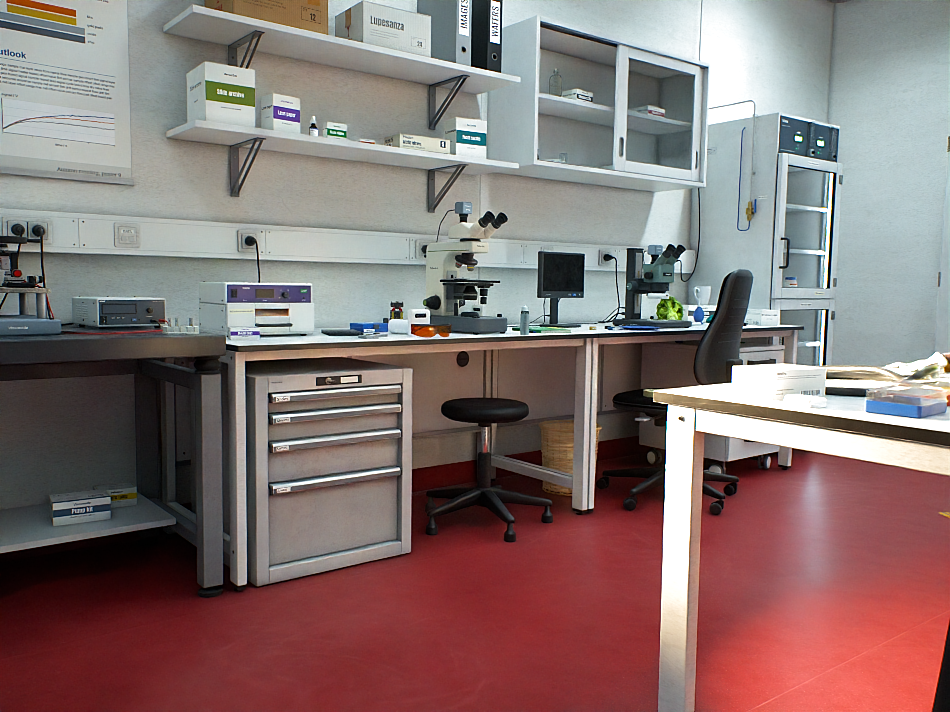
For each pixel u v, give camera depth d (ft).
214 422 8.000
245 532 8.217
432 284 10.986
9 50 8.724
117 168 9.447
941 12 16.466
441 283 10.847
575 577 8.801
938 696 1.164
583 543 9.967
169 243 9.632
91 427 9.509
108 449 9.641
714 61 15.806
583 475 11.107
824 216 15.640
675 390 4.931
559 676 6.574
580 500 11.161
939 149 16.585
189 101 9.611
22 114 8.838
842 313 18.274
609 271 14.523
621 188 14.537
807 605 8.145
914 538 10.419
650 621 7.681
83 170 9.236
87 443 9.497
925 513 11.598
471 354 12.481
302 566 8.653
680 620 4.839
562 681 6.493
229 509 8.849
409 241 11.641
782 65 17.152
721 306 11.101
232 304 8.891
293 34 9.587
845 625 7.682
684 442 4.756
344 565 8.963
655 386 14.233
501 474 13.355
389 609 7.866
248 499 8.431
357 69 11.089
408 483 9.390
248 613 7.735
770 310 13.720
